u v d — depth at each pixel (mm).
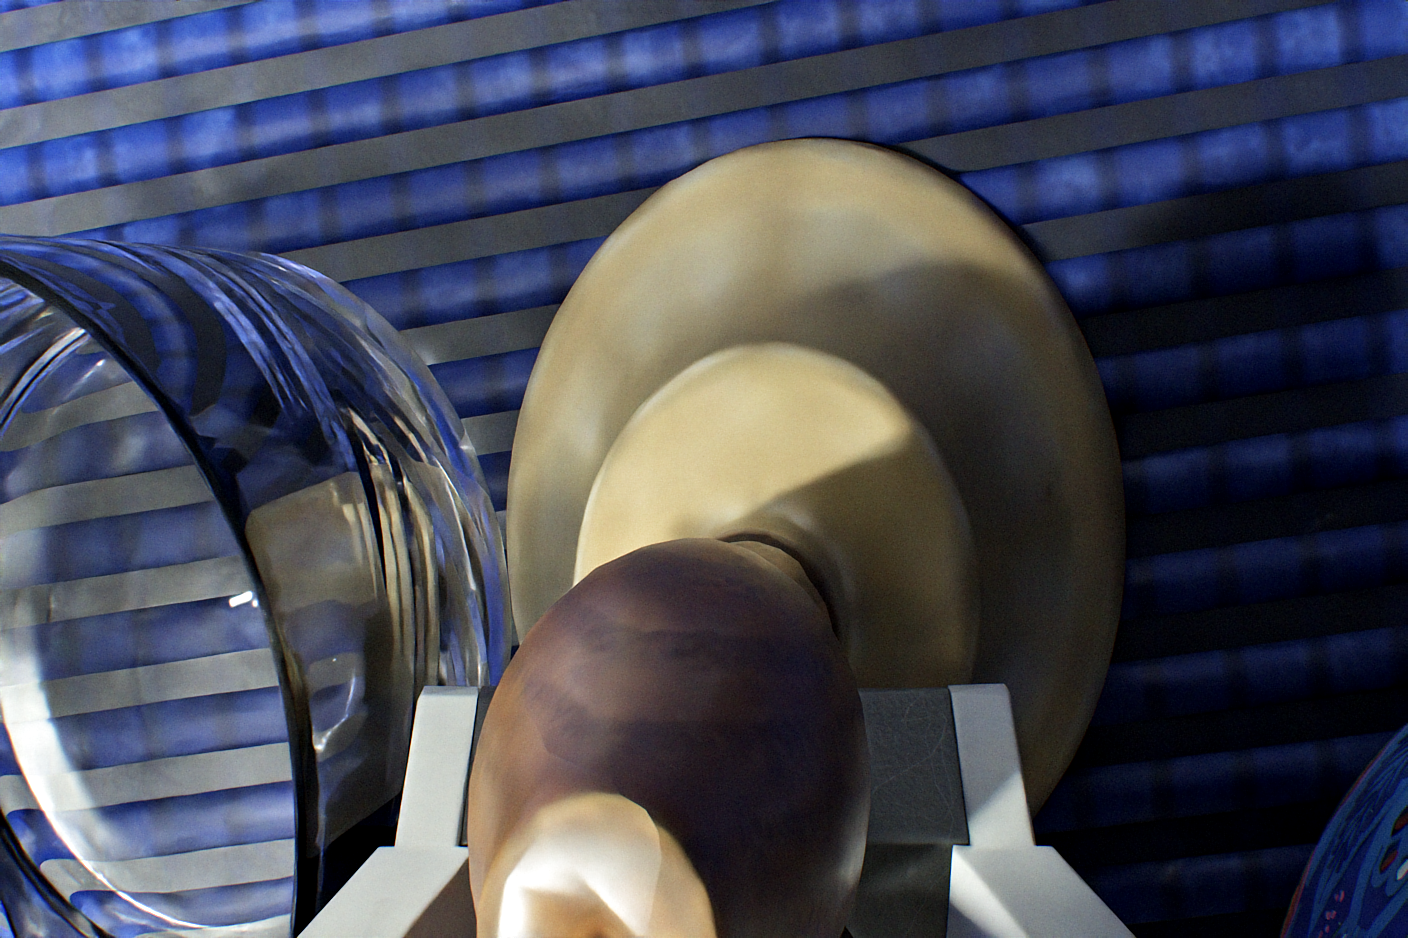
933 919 146
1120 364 244
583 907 95
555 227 255
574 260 254
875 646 192
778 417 195
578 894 95
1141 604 246
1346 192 240
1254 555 243
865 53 248
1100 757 249
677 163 251
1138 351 245
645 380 220
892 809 145
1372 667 242
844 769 115
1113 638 244
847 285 225
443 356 259
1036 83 243
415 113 256
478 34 255
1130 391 244
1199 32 240
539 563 247
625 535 199
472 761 150
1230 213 242
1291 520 243
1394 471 240
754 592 119
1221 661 245
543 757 102
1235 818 247
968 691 154
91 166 263
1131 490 245
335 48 258
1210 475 243
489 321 257
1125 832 249
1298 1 239
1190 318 244
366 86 257
